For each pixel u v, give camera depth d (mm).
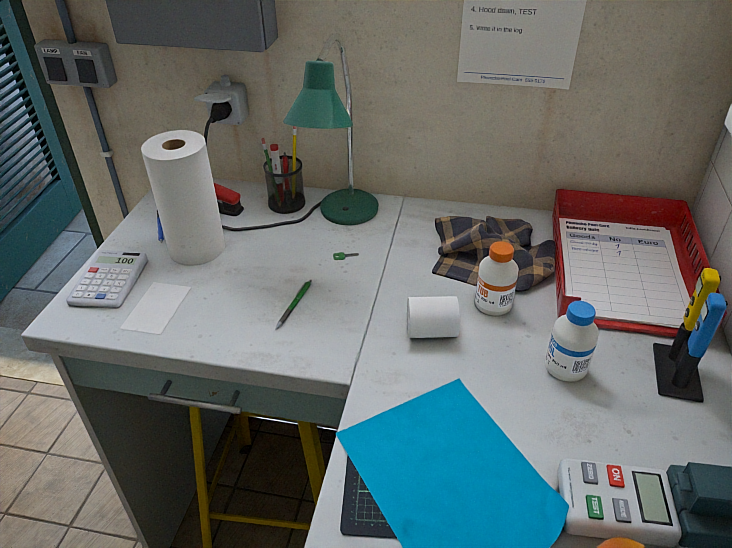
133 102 1381
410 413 924
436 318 1002
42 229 2708
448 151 1303
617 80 1145
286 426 2008
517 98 1203
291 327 1069
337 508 807
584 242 1233
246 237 1276
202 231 1168
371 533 777
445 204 1364
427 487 826
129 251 1210
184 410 1688
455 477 837
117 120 1419
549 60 1145
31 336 1060
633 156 1230
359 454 866
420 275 1175
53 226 2784
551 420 912
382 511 800
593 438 887
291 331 1062
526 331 1056
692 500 734
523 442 883
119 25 1176
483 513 796
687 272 1166
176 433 1655
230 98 1247
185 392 1121
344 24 1180
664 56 1104
